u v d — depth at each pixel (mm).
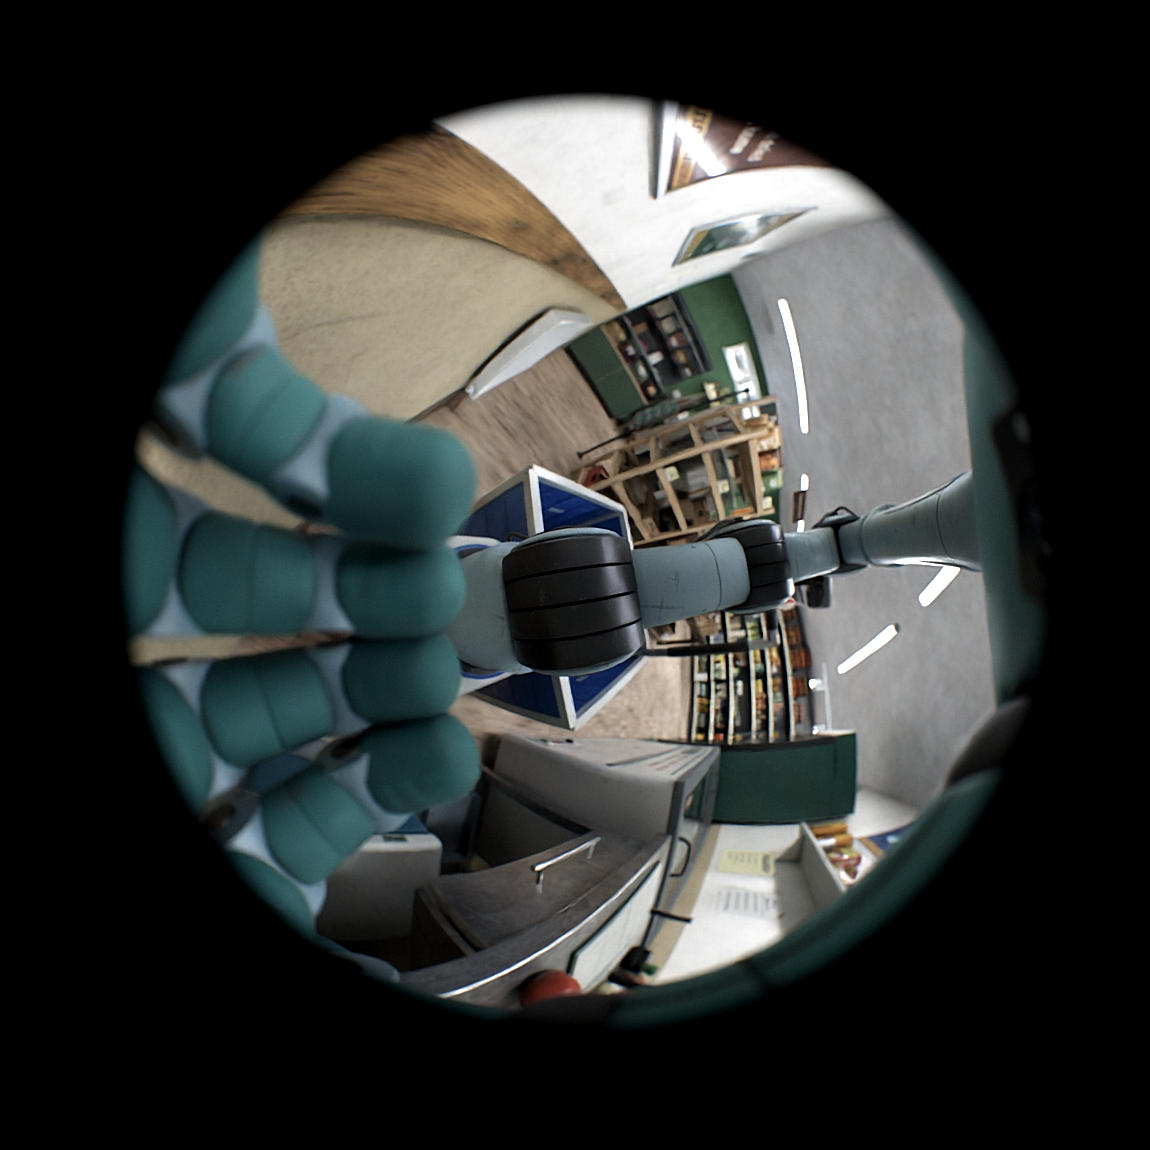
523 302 471
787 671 3348
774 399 1030
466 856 386
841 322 550
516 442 1404
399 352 292
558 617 173
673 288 1503
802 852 367
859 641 1483
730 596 223
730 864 514
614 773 545
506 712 989
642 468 1300
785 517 3781
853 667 1564
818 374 1153
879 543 147
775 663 3435
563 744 837
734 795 1090
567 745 834
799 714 2698
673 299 1813
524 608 184
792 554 254
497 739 901
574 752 721
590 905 117
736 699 3556
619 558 196
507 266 245
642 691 2285
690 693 4124
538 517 455
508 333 678
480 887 120
